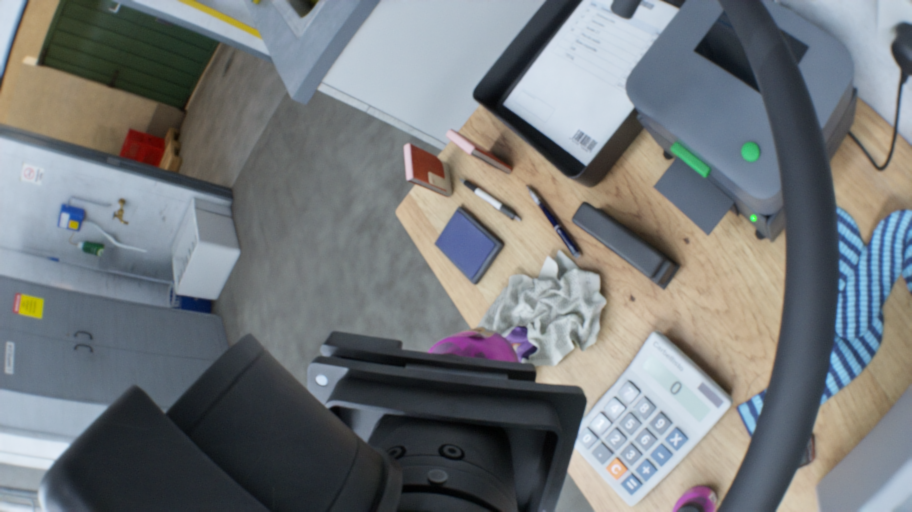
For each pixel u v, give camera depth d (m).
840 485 0.285
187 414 0.072
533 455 0.178
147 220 2.874
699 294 0.507
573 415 0.173
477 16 0.993
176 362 2.442
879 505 0.193
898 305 0.334
